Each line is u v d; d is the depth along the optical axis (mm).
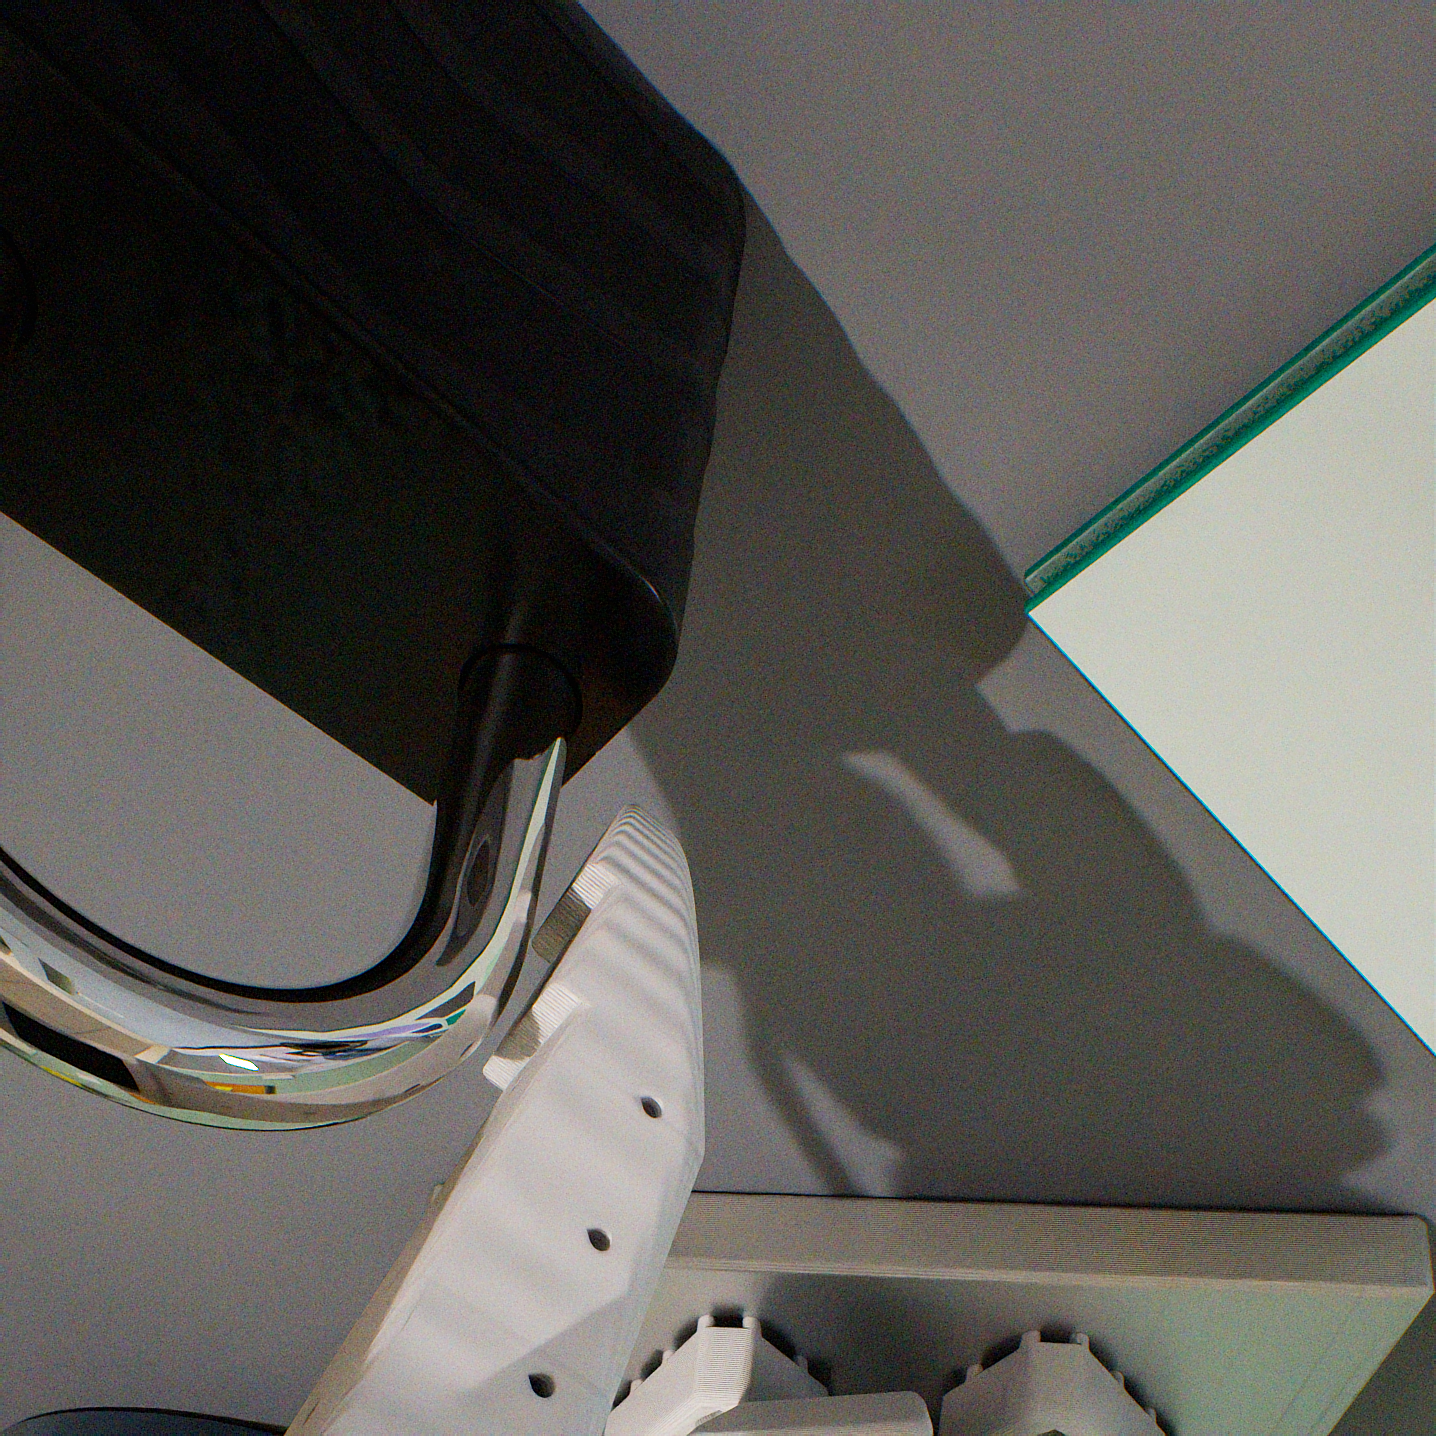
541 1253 81
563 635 95
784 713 157
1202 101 105
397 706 102
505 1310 79
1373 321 115
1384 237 111
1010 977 189
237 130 79
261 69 81
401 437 85
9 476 90
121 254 78
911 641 147
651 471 96
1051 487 131
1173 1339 238
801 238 116
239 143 79
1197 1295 225
